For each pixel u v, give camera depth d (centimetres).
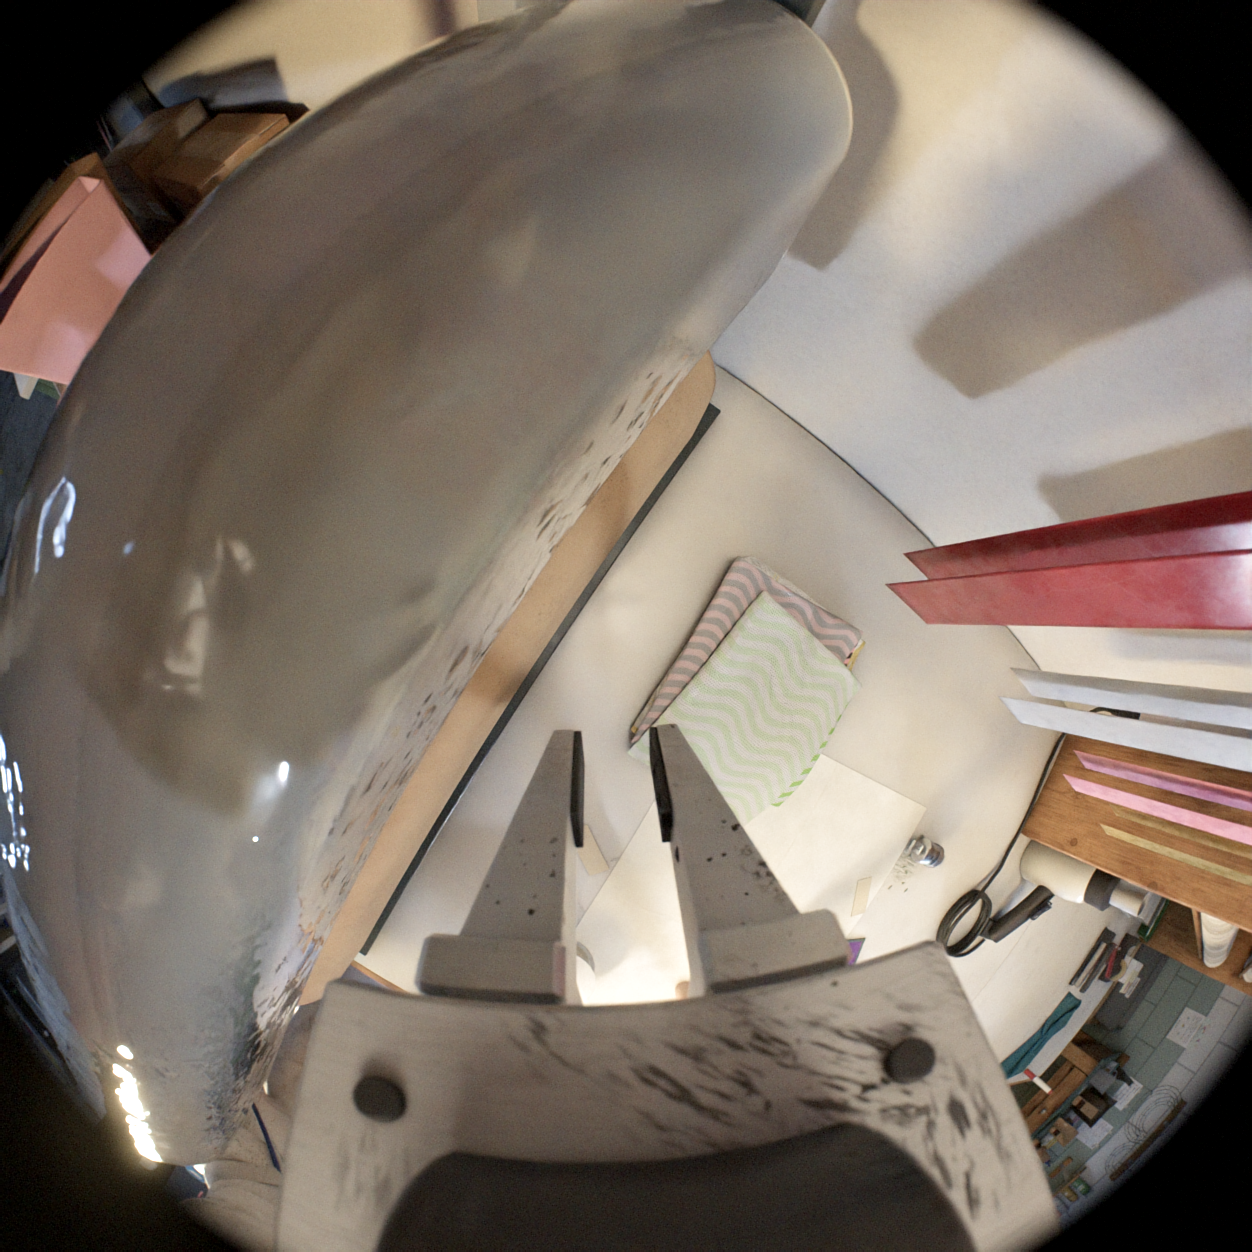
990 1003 49.8
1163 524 8.5
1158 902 58.8
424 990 5.3
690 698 38.3
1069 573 12.0
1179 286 6.7
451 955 5.9
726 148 6.2
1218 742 9.0
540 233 5.3
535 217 5.1
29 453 83.6
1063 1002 55.5
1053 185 8.5
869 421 35.9
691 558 41.2
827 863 43.4
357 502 5.5
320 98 17.8
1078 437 20.6
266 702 5.5
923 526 43.8
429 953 5.8
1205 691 10.5
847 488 43.3
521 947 6.2
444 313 5.1
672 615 41.0
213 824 5.1
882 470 40.7
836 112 7.3
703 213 7.0
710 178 6.5
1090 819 38.0
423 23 10.3
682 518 41.1
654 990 41.1
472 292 5.2
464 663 23.7
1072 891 37.4
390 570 6.4
